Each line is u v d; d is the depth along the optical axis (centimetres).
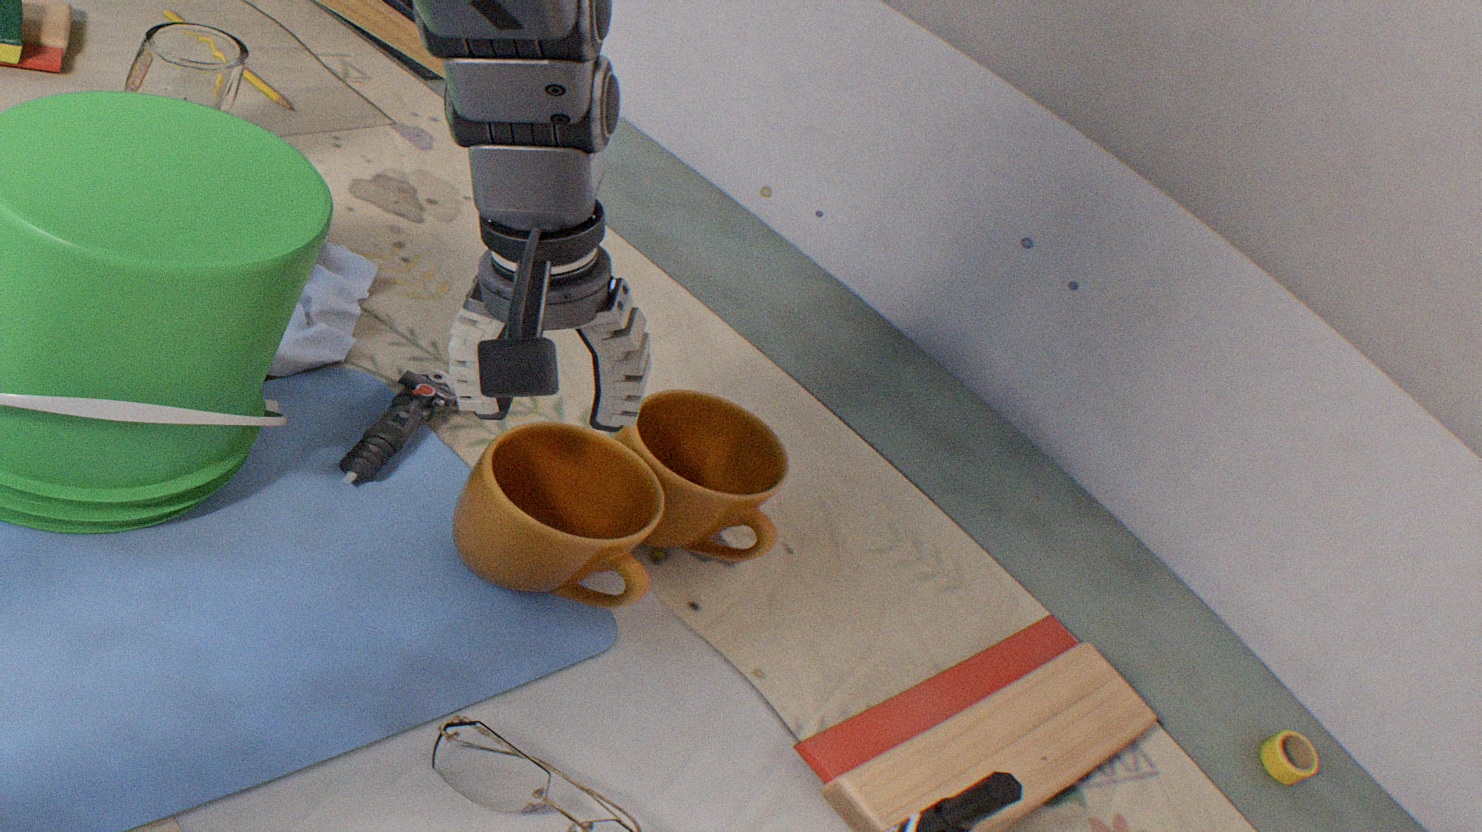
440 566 70.3
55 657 62.0
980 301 93.0
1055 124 84.1
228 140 62.5
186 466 66.3
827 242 103.2
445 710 63.2
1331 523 72.1
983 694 67.4
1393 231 58.6
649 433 75.6
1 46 97.4
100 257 54.5
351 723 61.8
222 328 58.2
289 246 57.0
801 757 64.4
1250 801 66.0
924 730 64.8
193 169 60.1
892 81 94.1
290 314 62.1
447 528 72.5
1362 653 70.7
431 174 100.2
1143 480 84.5
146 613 64.8
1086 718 66.1
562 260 52.7
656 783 62.0
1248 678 74.4
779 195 105.8
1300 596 74.7
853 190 99.9
